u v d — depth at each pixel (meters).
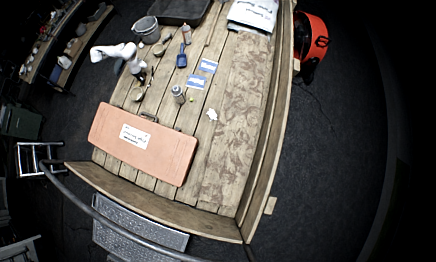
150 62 1.050
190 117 0.975
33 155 0.951
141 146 0.803
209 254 1.322
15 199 1.161
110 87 1.664
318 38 1.021
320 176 1.496
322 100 1.678
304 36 1.258
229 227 0.697
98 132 0.811
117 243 0.619
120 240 0.625
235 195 0.783
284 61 0.776
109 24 1.893
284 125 0.622
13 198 1.152
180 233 0.654
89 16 1.557
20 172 0.693
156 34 1.013
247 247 0.507
